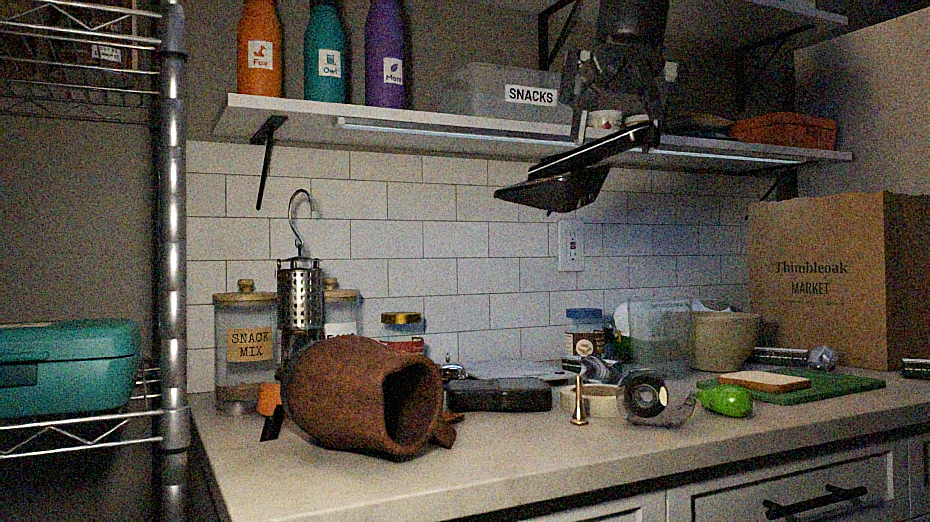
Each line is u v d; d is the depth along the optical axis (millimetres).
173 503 668
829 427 873
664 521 776
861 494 892
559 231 1434
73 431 1036
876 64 1551
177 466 671
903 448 983
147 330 1086
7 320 1002
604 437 798
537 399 933
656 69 723
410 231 1286
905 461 985
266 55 1000
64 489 1028
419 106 1313
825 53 1665
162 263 677
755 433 812
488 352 1353
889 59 1524
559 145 1272
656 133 733
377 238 1255
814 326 1352
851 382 1072
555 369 1193
